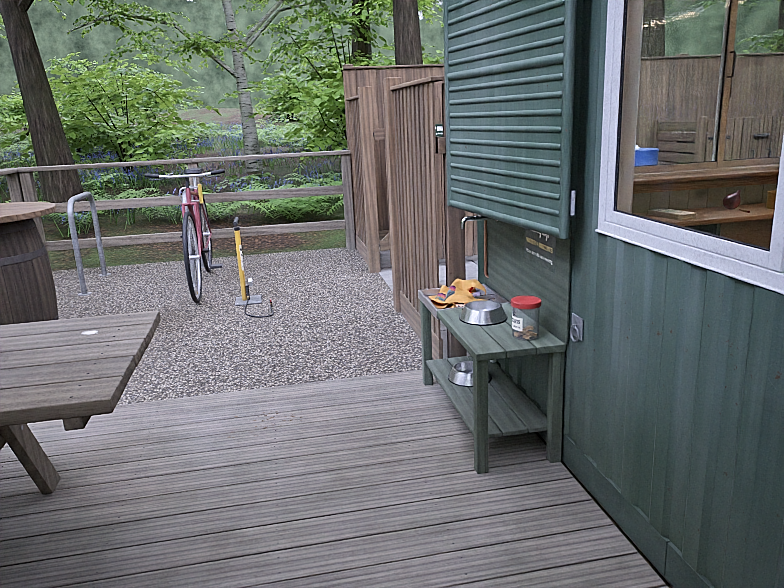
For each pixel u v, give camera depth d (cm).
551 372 240.0
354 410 301.3
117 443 280.3
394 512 222.8
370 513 222.9
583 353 224.8
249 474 251.0
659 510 186.5
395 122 407.0
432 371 308.6
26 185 590.3
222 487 242.9
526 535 207.9
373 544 206.8
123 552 208.6
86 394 149.9
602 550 199.4
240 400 317.6
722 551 162.0
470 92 263.2
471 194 273.3
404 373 341.5
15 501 240.2
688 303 166.1
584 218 214.9
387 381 332.3
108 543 213.4
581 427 231.9
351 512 223.9
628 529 205.2
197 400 319.9
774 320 136.2
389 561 198.9
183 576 196.3
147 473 255.1
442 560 198.0
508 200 243.6
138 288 545.2
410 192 384.8
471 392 284.5
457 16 265.7
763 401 141.4
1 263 352.4
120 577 197.2
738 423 151.7
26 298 364.7
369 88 521.7
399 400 309.6
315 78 1345.4
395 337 397.4
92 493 243.0
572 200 207.6
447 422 285.6
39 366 169.1
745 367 147.1
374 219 550.2
